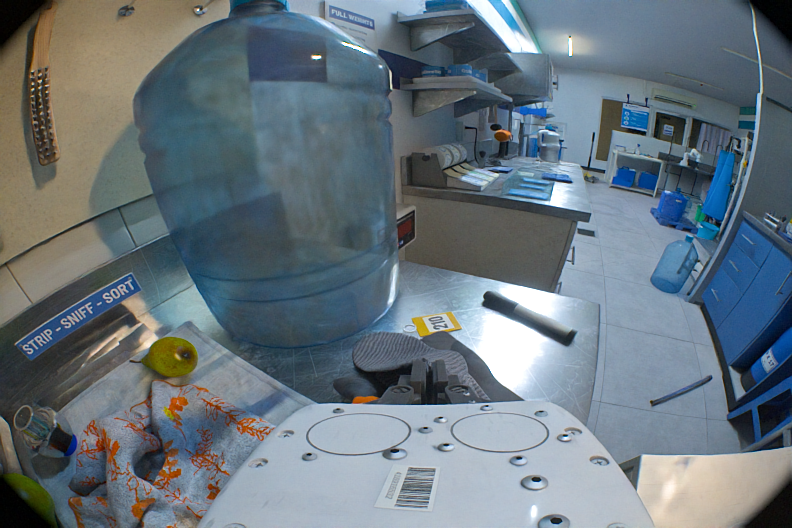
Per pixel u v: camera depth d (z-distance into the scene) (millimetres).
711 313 1155
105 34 147
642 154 3972
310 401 254
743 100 2277
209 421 209
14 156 134
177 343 253
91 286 284
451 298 406
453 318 364
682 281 1670
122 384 238
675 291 1569
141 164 308
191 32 253
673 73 2711
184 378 265
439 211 988
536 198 848
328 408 94
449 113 1153
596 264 1958
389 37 647
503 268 996
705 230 2184
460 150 1033
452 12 551
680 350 1095
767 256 729
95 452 123
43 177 185
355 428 76
